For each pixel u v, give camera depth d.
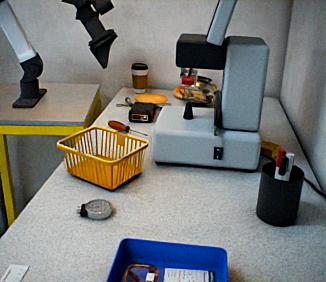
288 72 1.416
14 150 1.799
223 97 0.921
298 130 1.198
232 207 0.813
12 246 0.673
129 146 1.073
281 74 1.526
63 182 0.882
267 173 0.790
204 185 0.893
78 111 1.278
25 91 1.338
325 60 0.966
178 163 0.966
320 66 1.007
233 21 1.472
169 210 0.795
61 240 0.694
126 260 0.644
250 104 0.915
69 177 0.904
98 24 1.308
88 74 1.619
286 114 1.398
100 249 0.676
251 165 0.941
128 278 0.609
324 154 0.920
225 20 0.826
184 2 1.467
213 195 0.854
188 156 0.951
